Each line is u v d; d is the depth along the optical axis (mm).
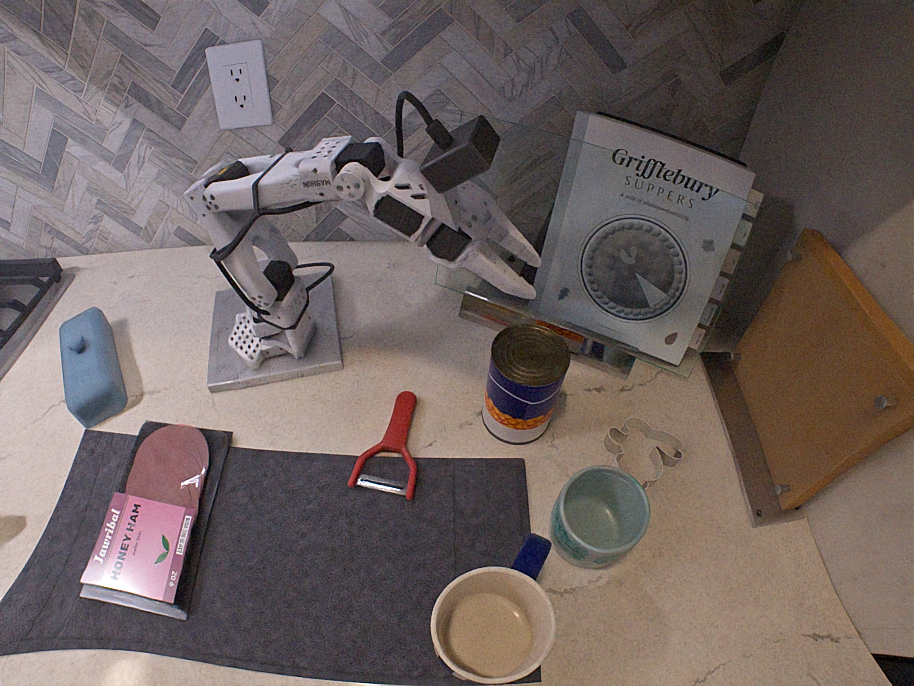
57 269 636
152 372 551
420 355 588
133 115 529
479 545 435
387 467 485
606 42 491
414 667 355
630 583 412
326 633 370
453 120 582
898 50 344
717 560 422
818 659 351
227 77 506
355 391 550
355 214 691
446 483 476
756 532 440
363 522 445
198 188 371
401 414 516
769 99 504
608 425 532
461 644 367
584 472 418
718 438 521
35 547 384
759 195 442
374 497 463
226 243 408
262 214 359
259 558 411
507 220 397
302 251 713
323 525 440
